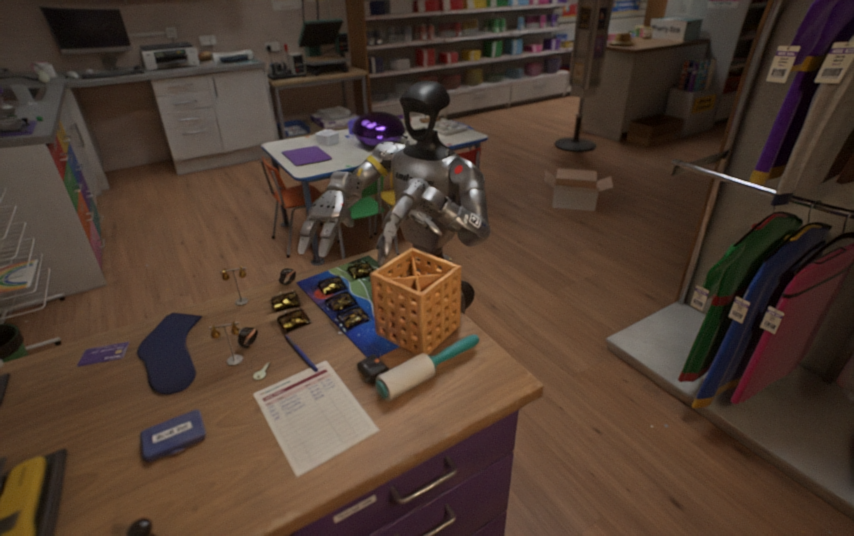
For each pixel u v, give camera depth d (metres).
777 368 1.708
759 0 5.002
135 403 0.876
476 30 5.760
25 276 2.364
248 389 0.901
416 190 1.145
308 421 0.831
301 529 0.741
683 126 4.996
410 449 0.778
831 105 1.264
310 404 0.864
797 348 1.731
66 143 3.027
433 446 0.787
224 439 0.804
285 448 0.785
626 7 7.122
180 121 4.204
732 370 1.751
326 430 0.814
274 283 1.210
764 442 1.726
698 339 1.761
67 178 2.658
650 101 4.953
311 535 0.760
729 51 4.924
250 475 0.744
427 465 0.847
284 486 0.727
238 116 4.435
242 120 4.468
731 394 1.919
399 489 0.834
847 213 1.458
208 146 4.411
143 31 4.265
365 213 2.855
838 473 1.641
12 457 0.792
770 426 1.785
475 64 6.187
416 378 0.871
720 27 4.935
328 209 1.137
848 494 1.587
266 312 1.106
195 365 0.960
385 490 0.813
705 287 1.614
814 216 1.854
